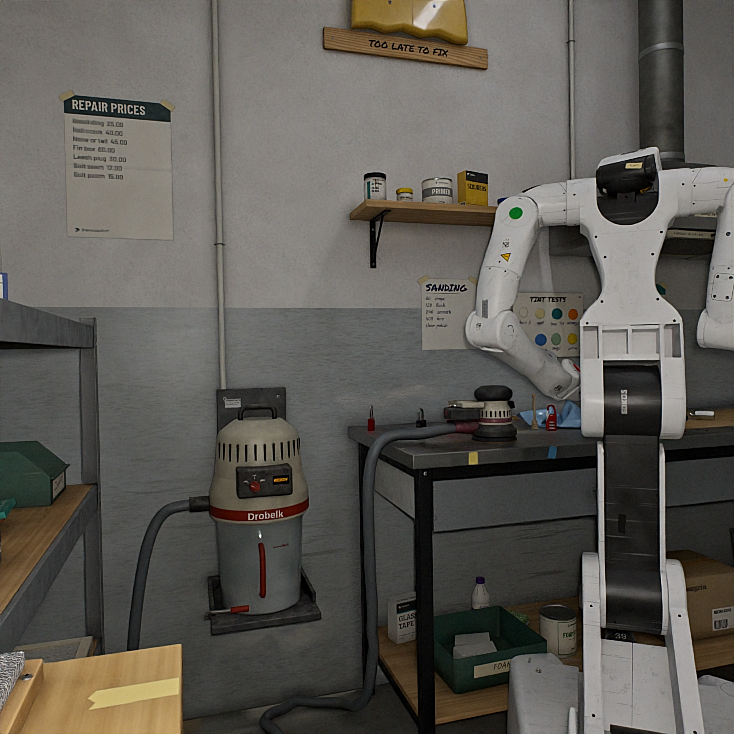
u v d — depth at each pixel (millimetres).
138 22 1868
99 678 475
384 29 2052
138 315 1877
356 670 2091
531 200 1370
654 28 2207
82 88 1825
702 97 2483
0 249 1768
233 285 1958
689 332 2477
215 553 1951
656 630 1265
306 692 2041
